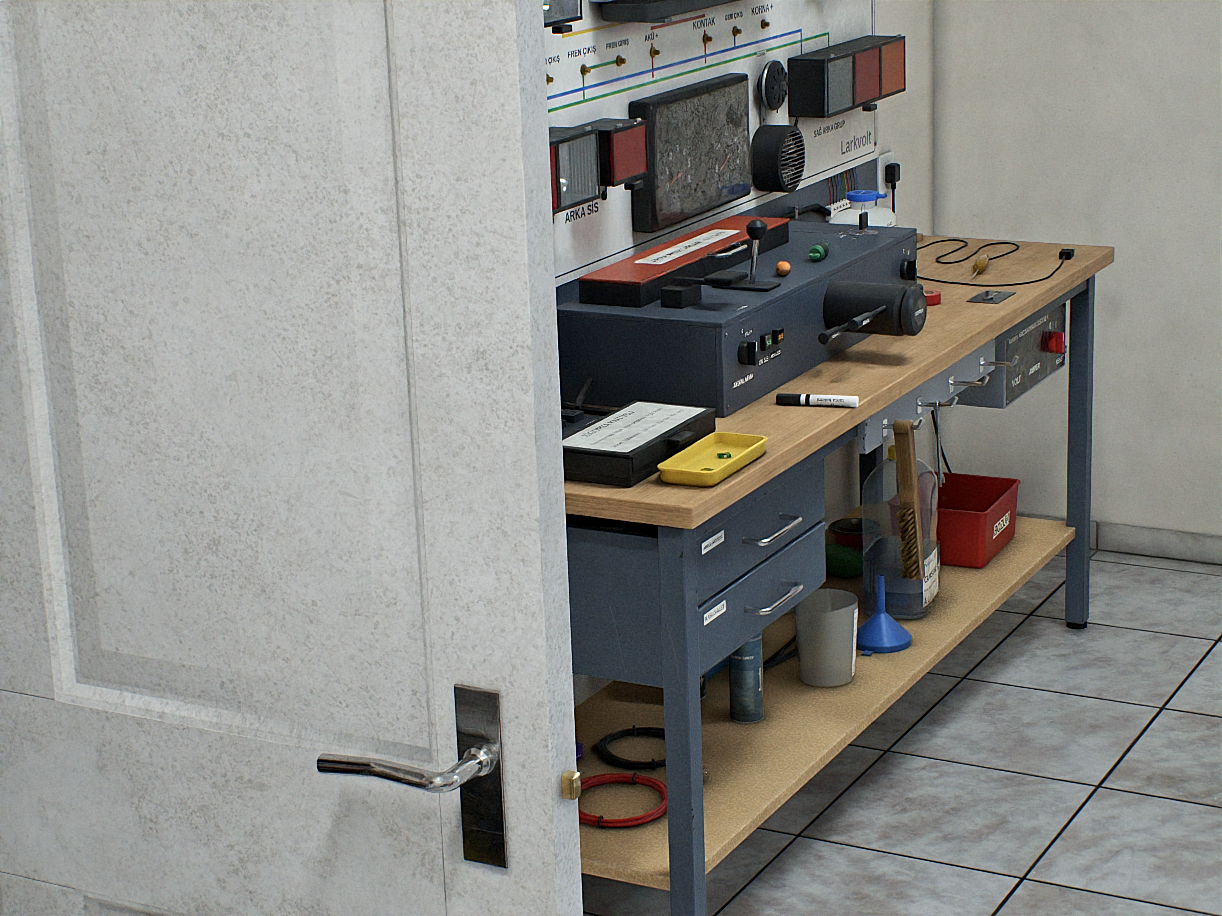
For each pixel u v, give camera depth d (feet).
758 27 14.458
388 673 6.295
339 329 6.074
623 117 13.073
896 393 12.694
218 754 6.631
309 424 6.198
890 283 13.877
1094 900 12.601
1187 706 15.096
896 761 14.429
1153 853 13.110
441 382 5.951
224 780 6.645
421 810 6.337
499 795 6.177
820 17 15.245
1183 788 13.913
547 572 5.978
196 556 6.499
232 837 6.686
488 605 6.058
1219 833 13.323
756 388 12.390
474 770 6.110
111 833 6.908
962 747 14.598
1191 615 16.673
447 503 6.037
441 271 5.865
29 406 6.639
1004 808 13.734
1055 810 13.684
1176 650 16.038
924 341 13.516
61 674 6.854
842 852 13.256
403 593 6.219
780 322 12.573
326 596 6.319
